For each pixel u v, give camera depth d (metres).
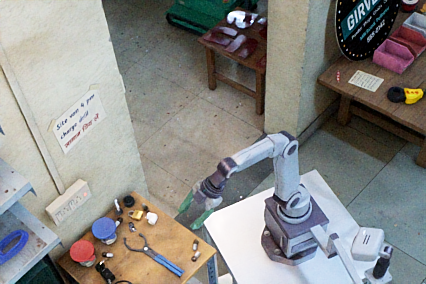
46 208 2.076
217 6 3.803
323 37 2.774
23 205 1.985
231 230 2.332
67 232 2.259
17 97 1.670
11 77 1.612
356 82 2.845
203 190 1.632
